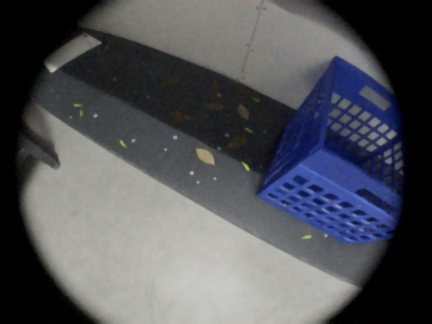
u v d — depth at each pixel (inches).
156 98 25.62
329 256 18.30
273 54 23.96
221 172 21.50
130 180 28.63
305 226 19.61
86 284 21.27
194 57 31.07
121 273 22.65
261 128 25.14
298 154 13.08
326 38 18.69
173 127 23.66
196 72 29.01
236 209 19.72
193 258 24.63
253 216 19.57
